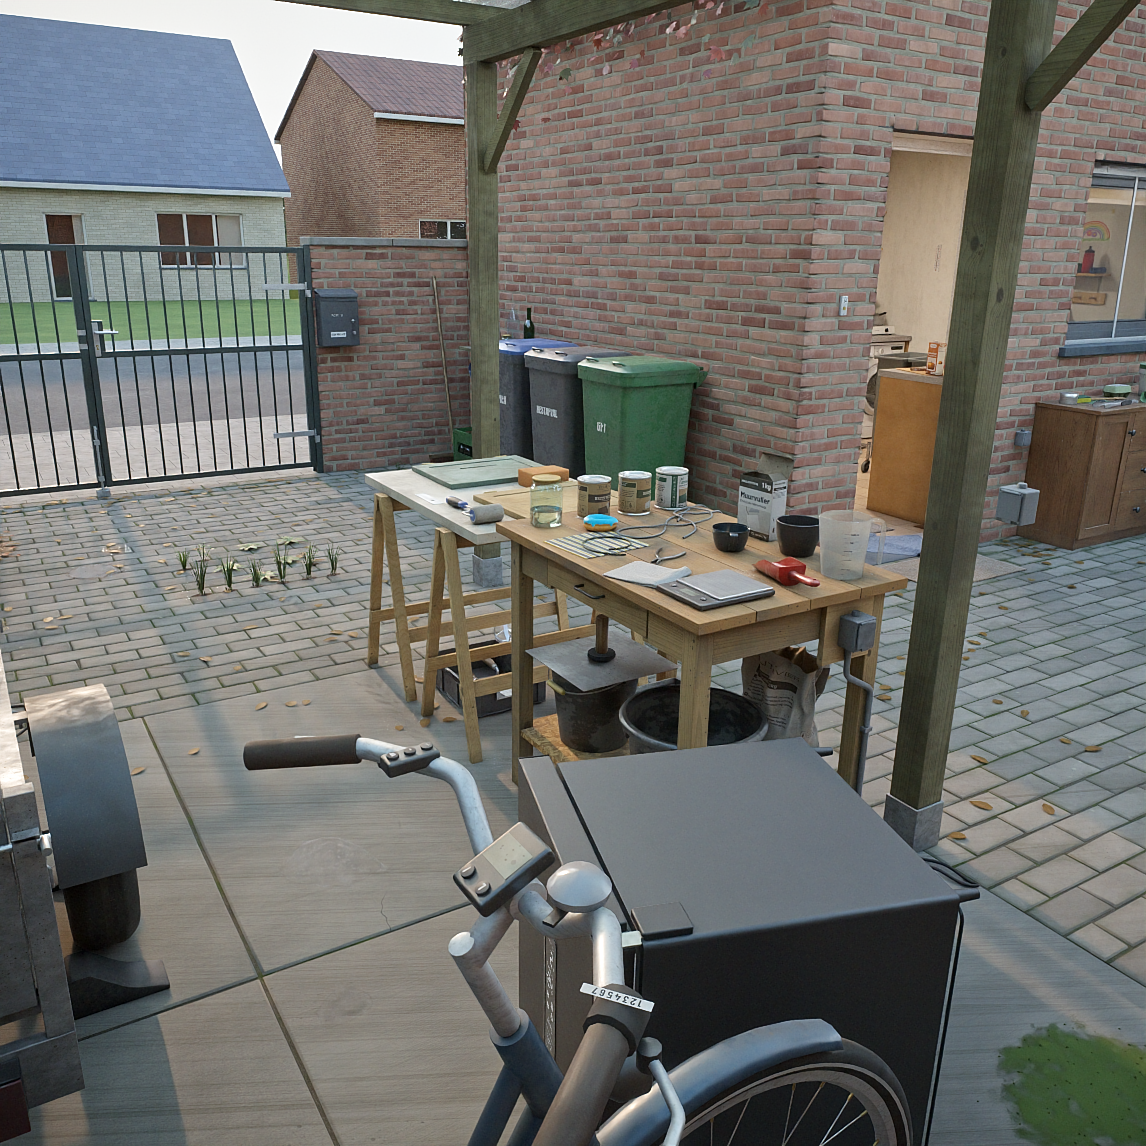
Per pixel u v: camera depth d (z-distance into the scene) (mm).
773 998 1500
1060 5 5004
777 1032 1165
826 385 4876
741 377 5129
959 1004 2255
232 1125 1921
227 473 7035
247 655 4106
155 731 3456
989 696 3837
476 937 876
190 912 2527
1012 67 2212
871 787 3164
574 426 5604
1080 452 5589
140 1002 2226
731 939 1445
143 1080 2020
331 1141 1893
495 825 2926
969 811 3037
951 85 4764
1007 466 5797
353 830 2891
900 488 6316
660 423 5194
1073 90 5225
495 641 3981
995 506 5839
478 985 886
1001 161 2268
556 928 817
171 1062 2066
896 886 1552
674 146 5302
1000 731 3551
